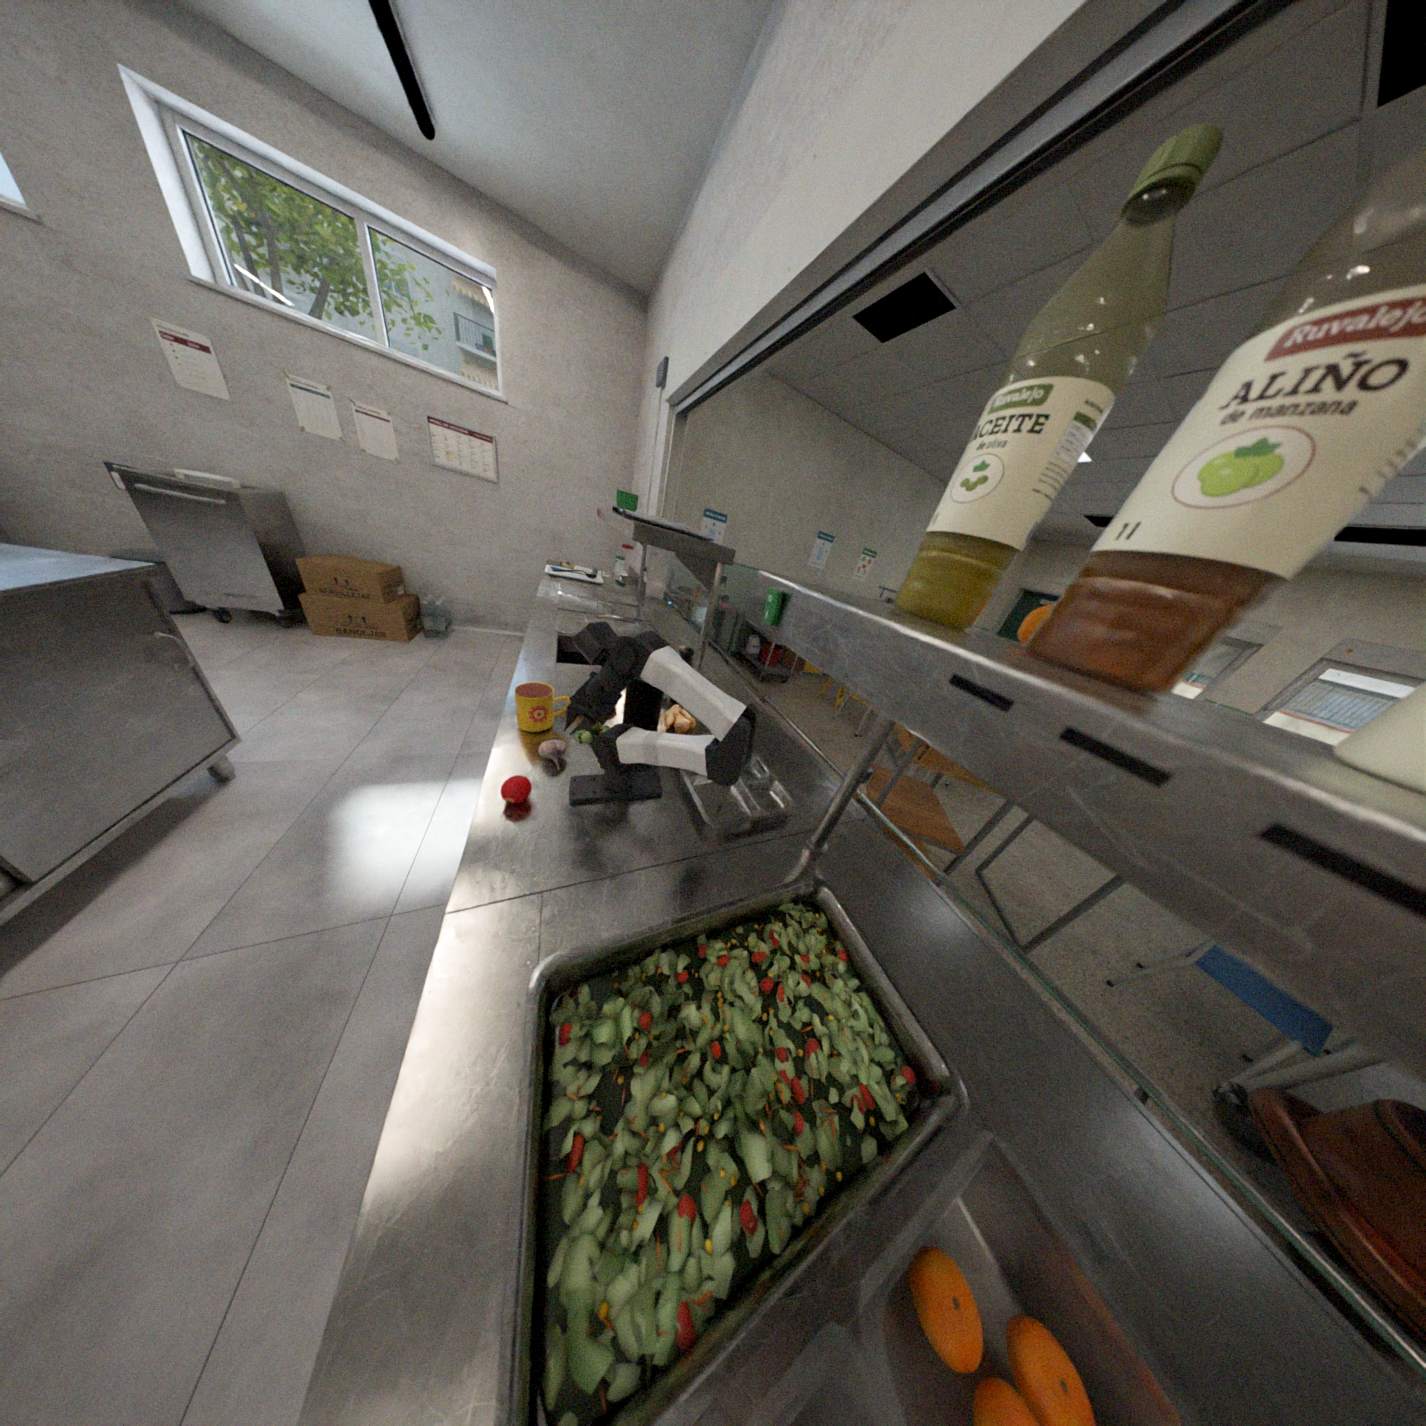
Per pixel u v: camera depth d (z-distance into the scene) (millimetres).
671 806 698
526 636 1277
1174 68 427
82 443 1911
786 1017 464
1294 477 147
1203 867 102
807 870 644
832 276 827
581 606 1822
